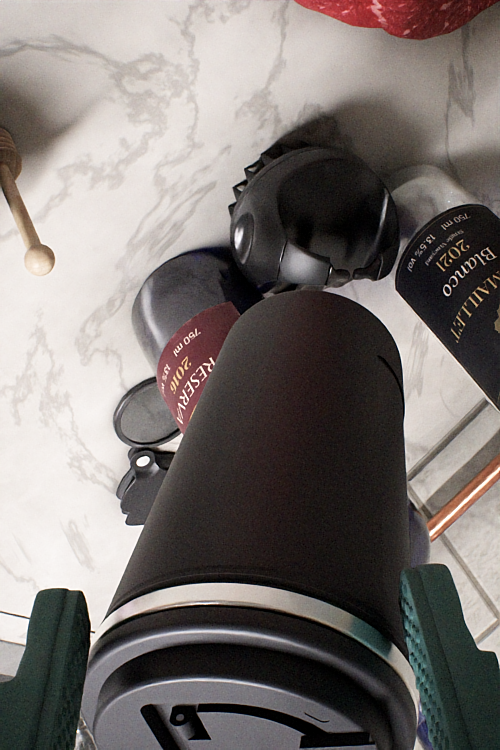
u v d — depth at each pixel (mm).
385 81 486
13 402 528
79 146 438
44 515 602
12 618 662
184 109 448
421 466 750
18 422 539
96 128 435
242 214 465
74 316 506
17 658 696
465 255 472
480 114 528
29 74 401
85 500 609
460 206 495
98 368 538
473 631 668
